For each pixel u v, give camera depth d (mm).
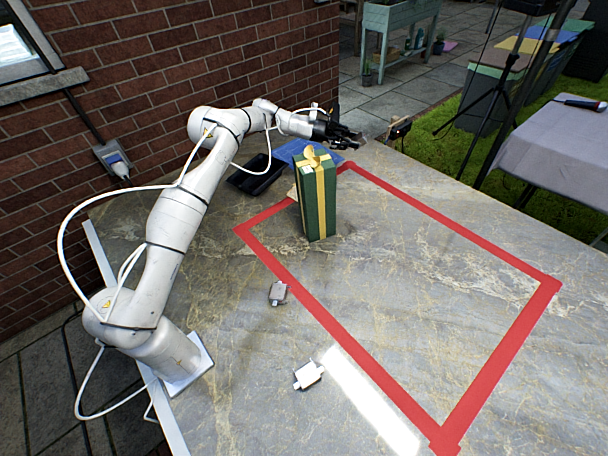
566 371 672
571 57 3232
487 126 2524
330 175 790
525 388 654
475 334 742
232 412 658
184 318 821
